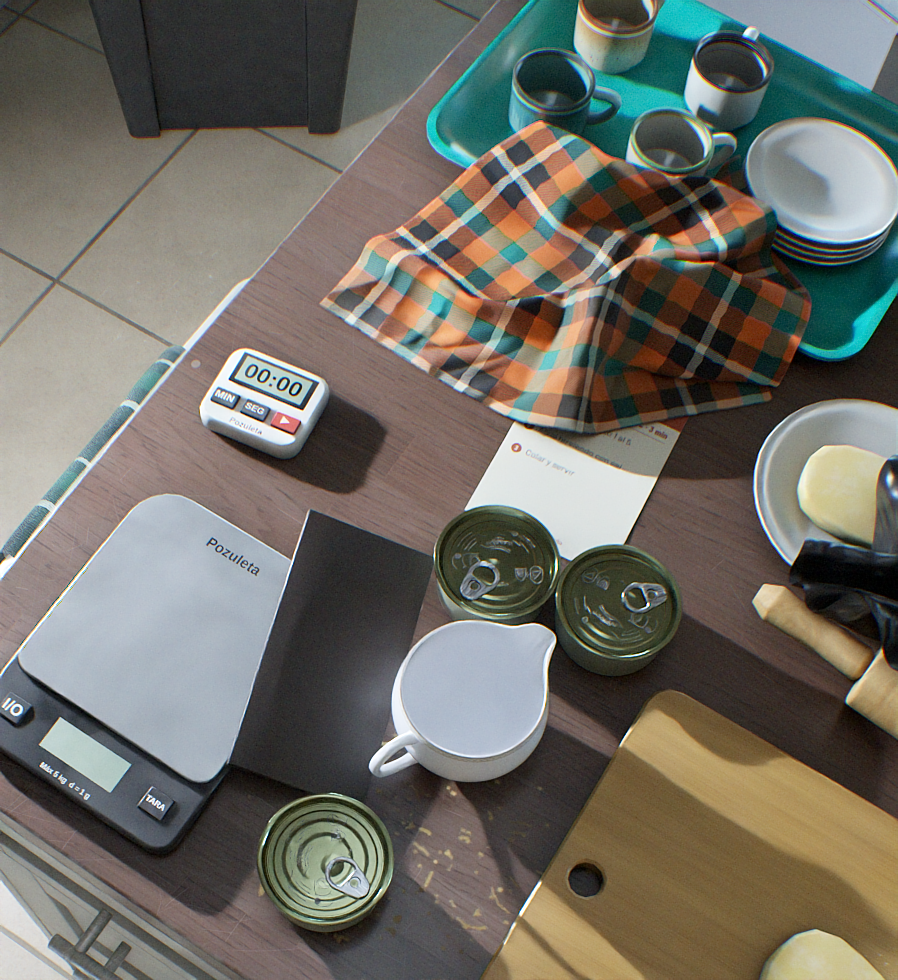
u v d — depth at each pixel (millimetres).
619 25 1120
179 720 935
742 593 984
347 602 948
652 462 1014
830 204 1044
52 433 2060
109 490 1007
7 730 939
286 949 912
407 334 1044
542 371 1028
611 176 1036
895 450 1008
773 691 963
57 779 929
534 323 1030
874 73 1953
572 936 899
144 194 2189
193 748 930
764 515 984
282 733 923
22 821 936
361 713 938
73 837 933
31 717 941
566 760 948
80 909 1129
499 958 895
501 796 941
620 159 1093
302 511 1002
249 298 1055
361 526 999
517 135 1058
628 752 934
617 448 1017
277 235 2164
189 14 1984
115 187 2193
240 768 916
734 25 1118
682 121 1047
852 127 1107
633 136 1032
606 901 905
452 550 954
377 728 939
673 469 1013
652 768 931
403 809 939
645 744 936
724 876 910
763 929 900
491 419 1024
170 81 2118
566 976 891
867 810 923
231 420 1004
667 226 1056
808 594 932
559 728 955
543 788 943
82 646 950
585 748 951
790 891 907
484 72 1105
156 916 918
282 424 1000
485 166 1065
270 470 1012
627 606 939
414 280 1045
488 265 1063
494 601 943
